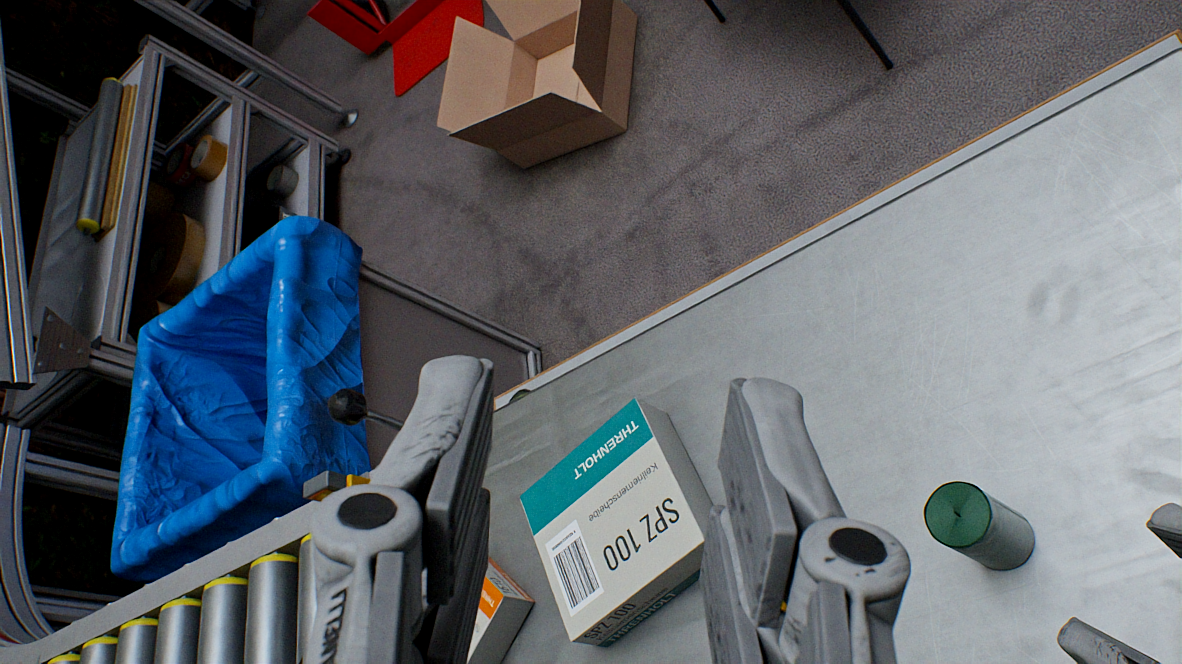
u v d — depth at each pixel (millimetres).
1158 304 479
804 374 596
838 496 554
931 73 1619
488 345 1890
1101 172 519
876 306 579
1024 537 467
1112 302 493
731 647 166
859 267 596
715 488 610
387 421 839
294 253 1541
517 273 2141
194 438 1741
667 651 592
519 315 2089
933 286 560
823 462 567
